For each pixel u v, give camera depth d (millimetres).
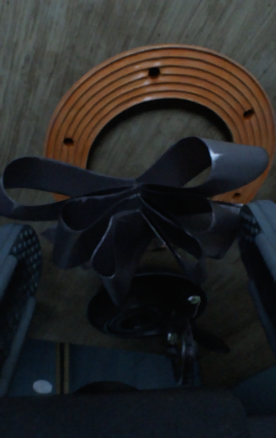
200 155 108
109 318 471
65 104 280
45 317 572
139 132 327
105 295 495
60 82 285
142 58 258
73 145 310
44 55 268
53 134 299
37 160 110
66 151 312
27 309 116
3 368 97
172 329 493
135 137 331
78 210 118
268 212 109
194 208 123
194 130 331
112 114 291
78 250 118
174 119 320
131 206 123
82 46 266
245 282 550
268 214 108
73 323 597
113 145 335
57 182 125
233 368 672
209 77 275
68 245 113
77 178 121
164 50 256
